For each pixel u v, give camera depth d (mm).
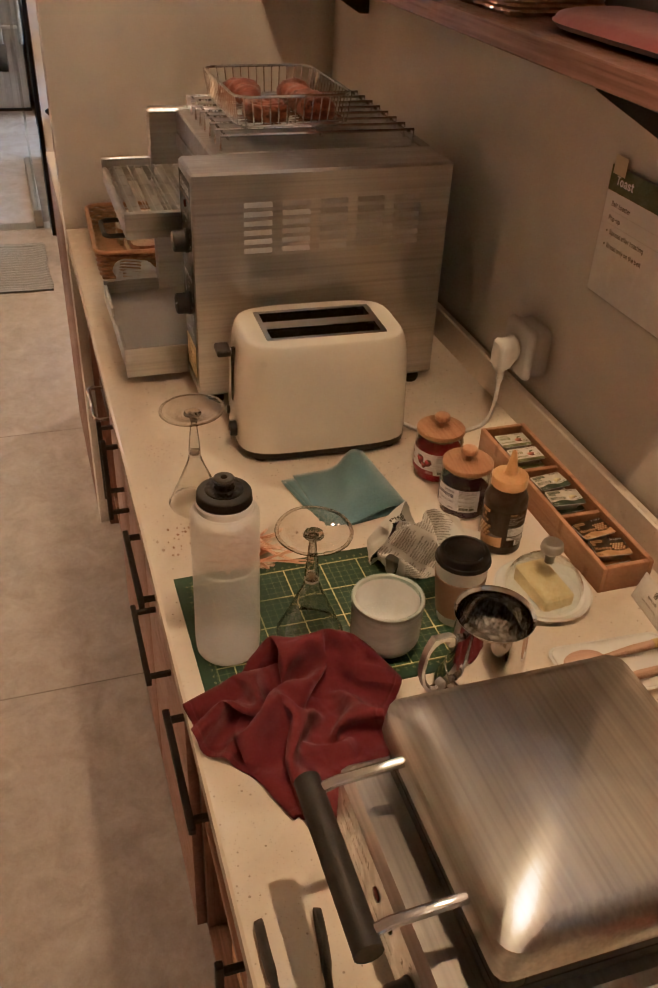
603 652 1099
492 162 1537
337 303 1459
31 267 4314
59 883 1787
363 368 1369
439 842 702
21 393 3349
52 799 1942
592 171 1275
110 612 2418
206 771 943
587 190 1292
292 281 1470
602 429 1338
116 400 1561
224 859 863
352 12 2043
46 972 1648
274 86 2201
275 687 1023
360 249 1475
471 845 674
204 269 1414
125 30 2041
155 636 1626
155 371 1590
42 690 2188
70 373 3490
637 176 1177
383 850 765
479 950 680
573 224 1336
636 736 760
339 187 1407
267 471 1401
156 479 1372
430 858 756
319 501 1330
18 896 1763
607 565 1213
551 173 1373
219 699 1002
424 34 1715
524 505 1216
